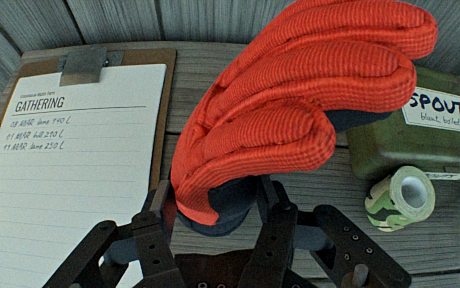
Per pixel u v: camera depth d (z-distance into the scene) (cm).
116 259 12.4
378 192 24.6
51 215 23.7
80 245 10.9
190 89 30.2
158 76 29.9
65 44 34.8
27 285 21.2
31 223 23.2
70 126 27.1
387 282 8.7
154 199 14.6
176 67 31.2
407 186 24.7
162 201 14.4
